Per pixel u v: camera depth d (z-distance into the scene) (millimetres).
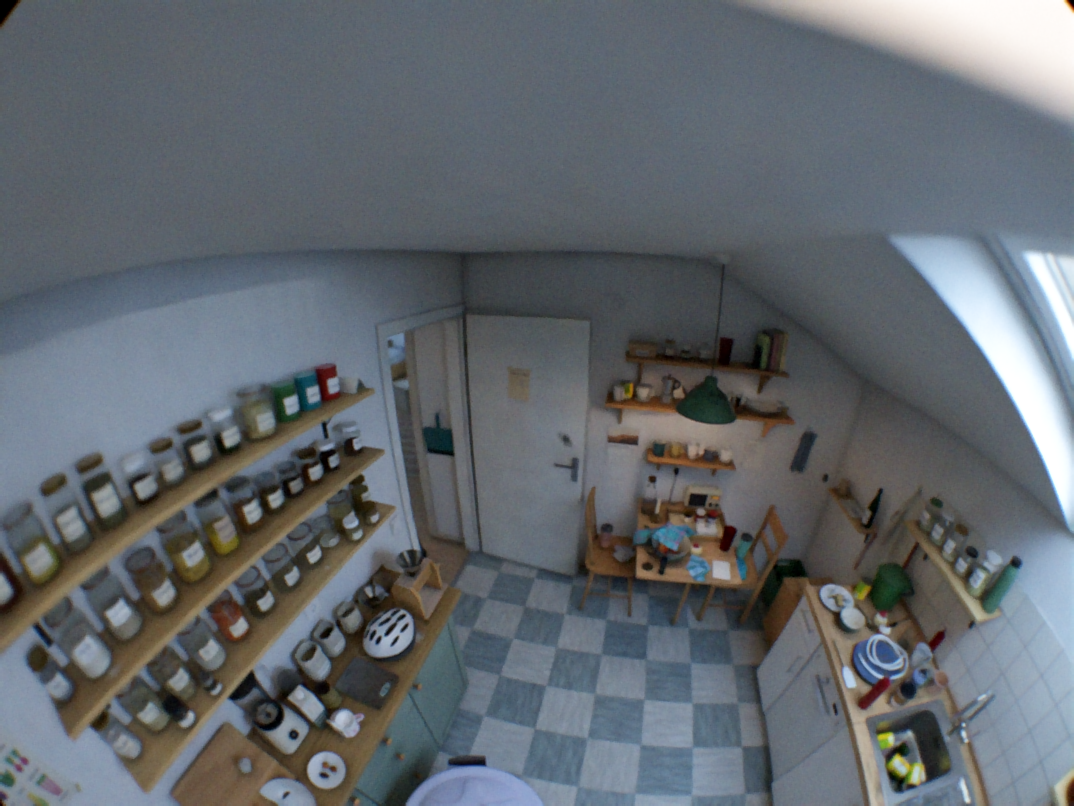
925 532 1117
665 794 1239
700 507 2466
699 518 2306
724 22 94
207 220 367
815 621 1321
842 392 2022
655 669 2020
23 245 106
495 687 1926
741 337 2093
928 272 388
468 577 2827
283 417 978
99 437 469
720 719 1615
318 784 684
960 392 657
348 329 1381
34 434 293
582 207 640
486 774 980
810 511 2362
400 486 1854
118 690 302
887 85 90
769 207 446
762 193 380
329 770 750
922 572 1153
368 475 1602
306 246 962
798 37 87
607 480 2659
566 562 2820
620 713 1747
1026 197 89
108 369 485
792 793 906
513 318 2270
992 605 602
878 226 369
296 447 1163
